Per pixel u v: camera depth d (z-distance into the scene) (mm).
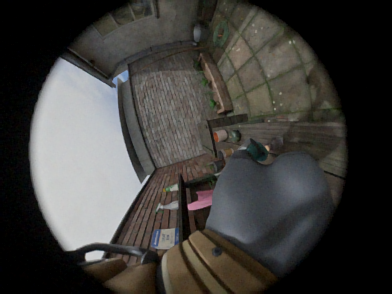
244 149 61
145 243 246
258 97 610
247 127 285
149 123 1380
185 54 1017
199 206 193
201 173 990
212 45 639
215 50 685
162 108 1341
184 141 1544
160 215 493
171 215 485
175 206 433
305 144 64
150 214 512
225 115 1497
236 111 1146
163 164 1613
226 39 376
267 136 193
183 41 753
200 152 1634
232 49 452
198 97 1357
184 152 1598
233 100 1089
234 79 808
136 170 2675
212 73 980
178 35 577
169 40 664
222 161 667
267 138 195
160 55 959
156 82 1170
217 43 529
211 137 939
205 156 1540
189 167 1268
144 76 1089
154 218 463
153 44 657
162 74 1138
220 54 677
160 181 1067
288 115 343
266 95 493
